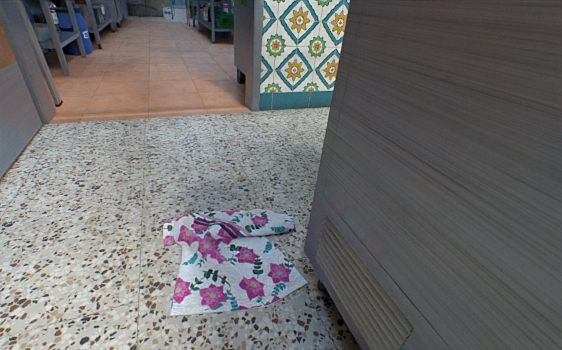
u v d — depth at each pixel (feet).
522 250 0.785
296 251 2.694
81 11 9.815
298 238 2.844
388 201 1.265
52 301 2.094
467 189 0.911
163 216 2.970
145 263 2.447
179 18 24.718
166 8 23.081
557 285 0.721
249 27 5.254
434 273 1.080
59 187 3.255
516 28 0.728
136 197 3.205
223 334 1.984
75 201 3.069
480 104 0.837
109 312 2.056
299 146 4.656
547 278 0.739
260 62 5.388
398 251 1.248
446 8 0.895
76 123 4.763
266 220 2.992
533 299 0.776
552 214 0.710
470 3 0.825
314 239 2.051
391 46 1.127
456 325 1.019
